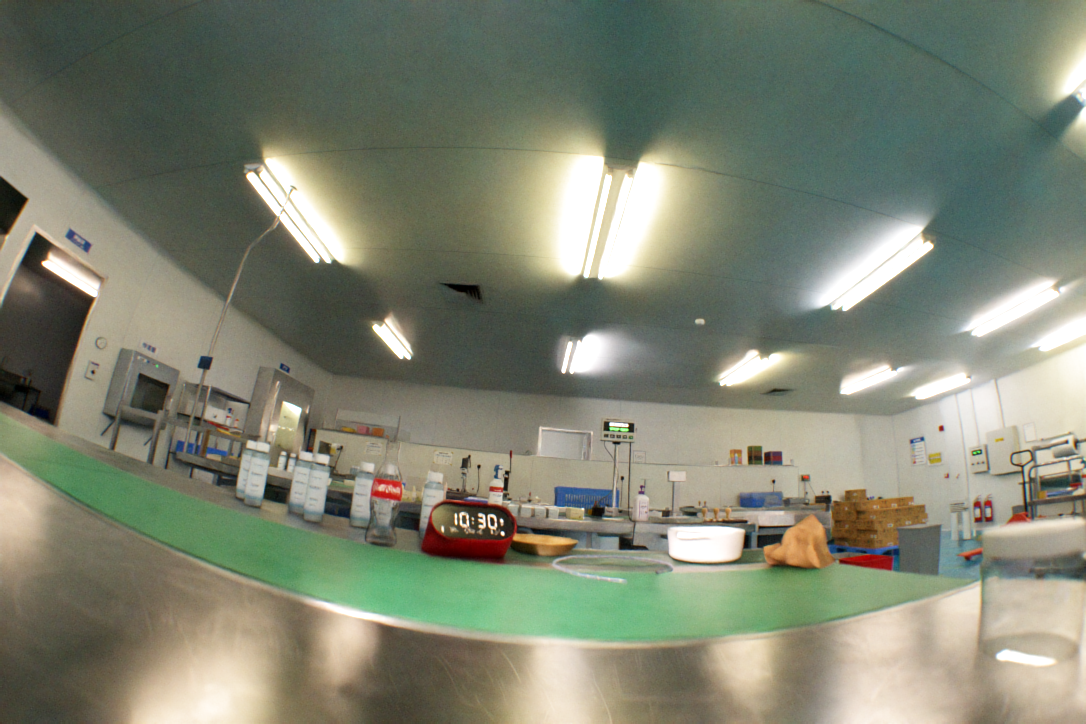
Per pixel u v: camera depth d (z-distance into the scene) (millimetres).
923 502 6068
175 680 102
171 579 205
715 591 415
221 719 92
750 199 2320
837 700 136
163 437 3451
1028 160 1286
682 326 4254
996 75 983
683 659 224
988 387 4865
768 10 1188
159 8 1067
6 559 102
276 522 561
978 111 1206
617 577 508
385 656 197
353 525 730
